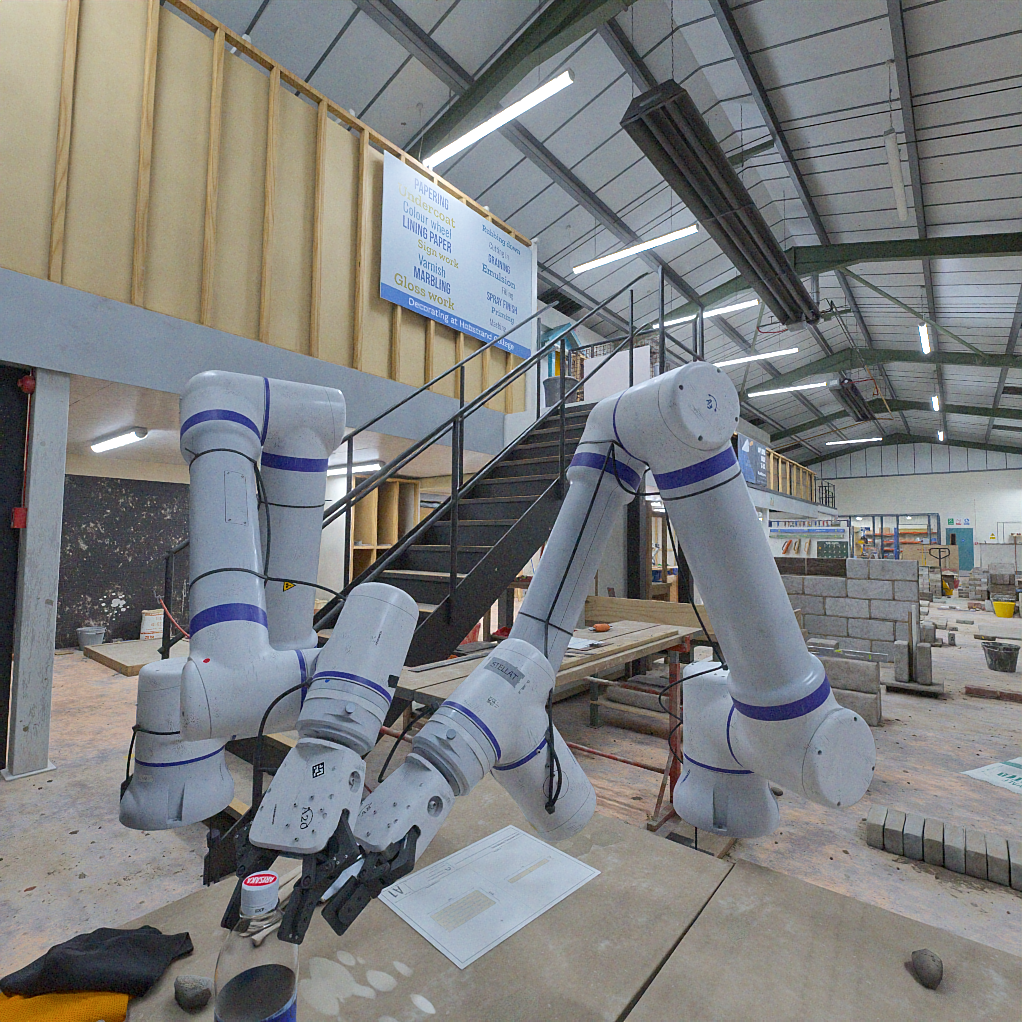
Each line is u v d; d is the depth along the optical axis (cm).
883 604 611.8
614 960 71.2
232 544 80.9
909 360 1317.2
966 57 512.9
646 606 361.8
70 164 323.8
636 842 99.4
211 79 387.9
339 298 464.7
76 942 68.9
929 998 65.5
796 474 1776.5
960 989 66.8
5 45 302.3
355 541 761.7
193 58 378.9
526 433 360.2
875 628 615.4
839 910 81.3
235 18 471.3
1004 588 1248.1
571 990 66.3
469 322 576.7
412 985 66.8
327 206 458.1
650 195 769.5
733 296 991.4
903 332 1255.2
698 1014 63.1
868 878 212.8
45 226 314.0
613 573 500.8
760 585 85.8
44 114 314.9
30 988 62.3
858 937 75.7
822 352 1435.3
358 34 501.7
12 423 307.1
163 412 419.3
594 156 685.9
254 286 408.1
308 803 56.8
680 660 595.3
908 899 200.3
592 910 80.9
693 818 105.2
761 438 1974.5
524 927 77.2
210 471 88.3
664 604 354.1
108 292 336.9
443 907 81.0
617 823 106.1
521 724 70.1
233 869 212.5
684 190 610.8
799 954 72.5
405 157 516.4
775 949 73.4
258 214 412.0
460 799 115.3
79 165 327.2
